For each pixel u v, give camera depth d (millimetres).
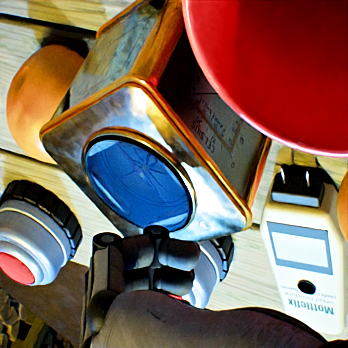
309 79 274
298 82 273
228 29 261
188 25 241
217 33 256
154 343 197
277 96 268
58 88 392
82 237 605
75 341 1869
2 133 541
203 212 295
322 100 268
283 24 282
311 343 183
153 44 268
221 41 258
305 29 285
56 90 391
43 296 1734
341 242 413
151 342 198
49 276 578
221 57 258
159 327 199
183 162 275
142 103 260
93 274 240
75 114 285
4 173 586
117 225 335
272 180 430
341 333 535
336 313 466
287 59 276
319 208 402
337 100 266
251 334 186
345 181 360
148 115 264
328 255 422
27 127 396
